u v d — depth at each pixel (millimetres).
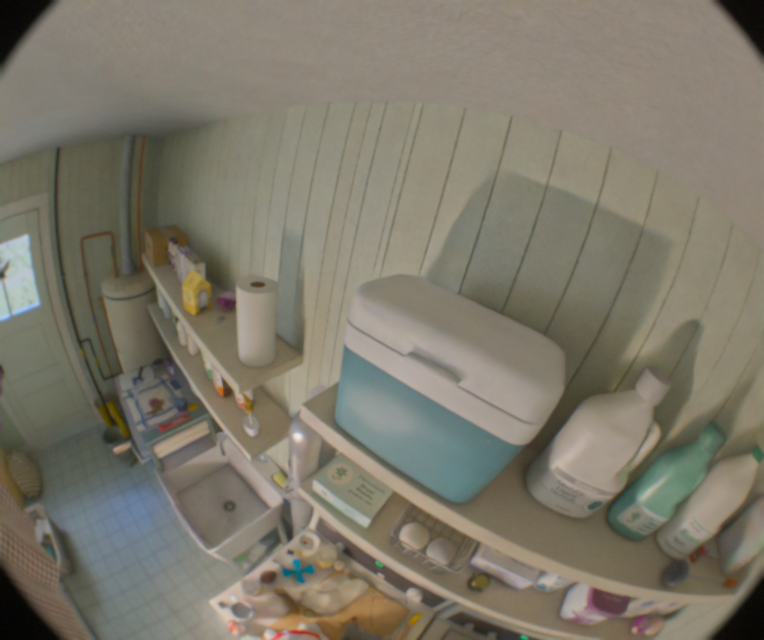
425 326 315
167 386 1399
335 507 608
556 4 81
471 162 436
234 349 774
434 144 462
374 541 547
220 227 985
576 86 187
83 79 145
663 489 243
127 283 1294
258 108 654
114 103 347
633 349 353
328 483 608
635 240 316
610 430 291
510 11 114
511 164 399
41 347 975
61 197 853
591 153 317
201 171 1013
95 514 916
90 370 1422
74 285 1180
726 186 134
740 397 203
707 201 209
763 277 149
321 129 592
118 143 1066
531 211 406
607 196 324
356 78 369
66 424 1232
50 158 635
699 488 221
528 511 360
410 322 323
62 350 1168
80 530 707
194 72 303
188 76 317
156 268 1093
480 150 420
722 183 138
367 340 362
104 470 1273
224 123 834
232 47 232
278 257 800
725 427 226
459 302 399
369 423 412
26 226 649
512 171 402
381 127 508
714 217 208
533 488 386
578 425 337
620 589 193
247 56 272
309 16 172
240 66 311
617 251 339
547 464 374
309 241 707
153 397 1283
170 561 992
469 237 480
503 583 453
